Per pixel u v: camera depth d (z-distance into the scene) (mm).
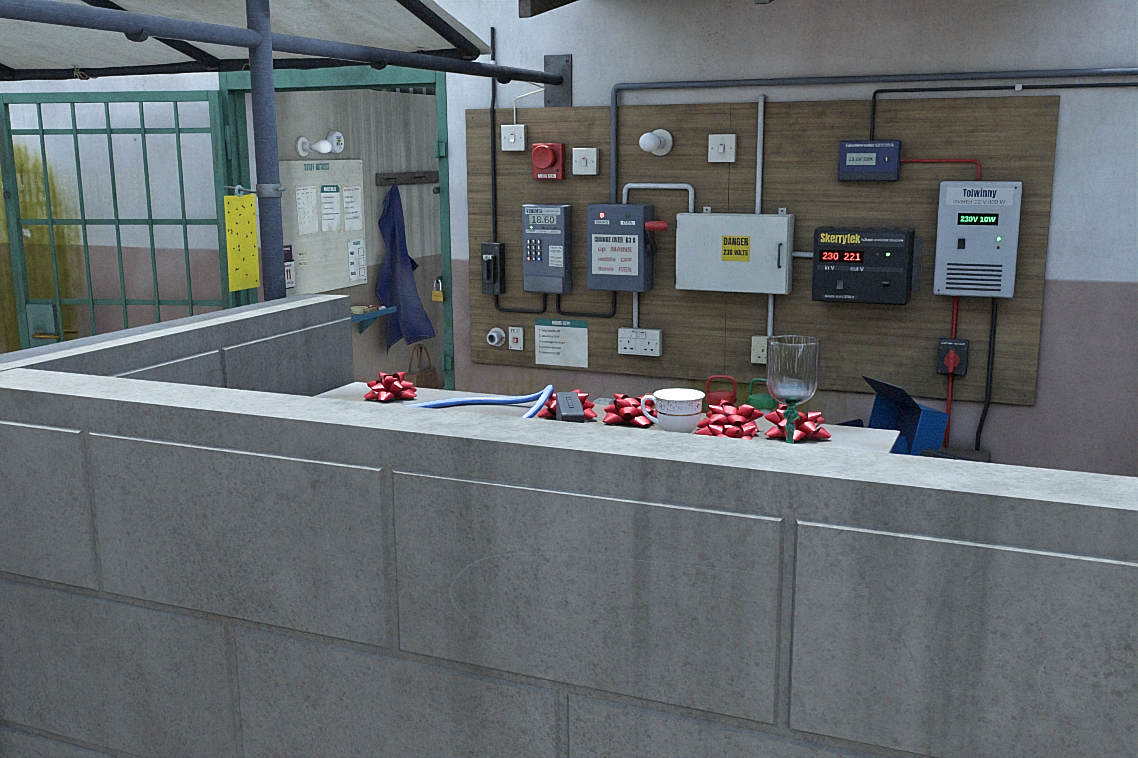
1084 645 982
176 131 4225
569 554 1175
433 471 1228
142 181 4483
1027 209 3183
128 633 1465
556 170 3705
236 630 1388
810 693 1094
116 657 1483
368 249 5432
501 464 1192
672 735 1167
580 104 3676
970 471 1065
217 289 4435
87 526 1457
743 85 3431
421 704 1292
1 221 4841
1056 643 991
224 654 1404
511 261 3873
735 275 3474
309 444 1290
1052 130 3118
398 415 1306
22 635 1550
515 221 3838
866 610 1056
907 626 1043
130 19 1942
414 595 1268
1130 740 982
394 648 1298
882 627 1052
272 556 1340
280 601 1349
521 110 3749
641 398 2011
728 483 1092
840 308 3449
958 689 1034
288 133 4792
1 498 1514
